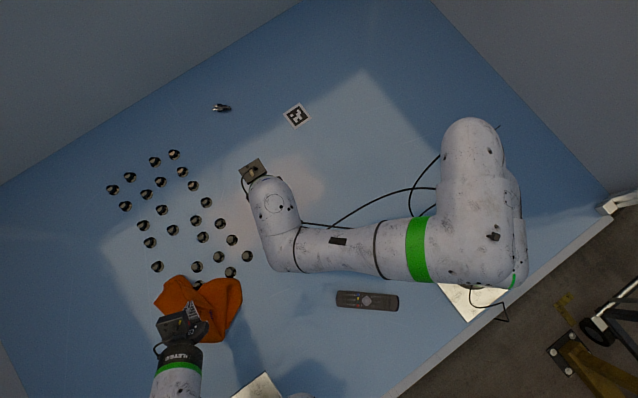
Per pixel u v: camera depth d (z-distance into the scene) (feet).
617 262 6.147
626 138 3.329
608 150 3.565
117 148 4.003
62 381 3.474
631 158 3.407
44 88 3.274
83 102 3.671
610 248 6.200
